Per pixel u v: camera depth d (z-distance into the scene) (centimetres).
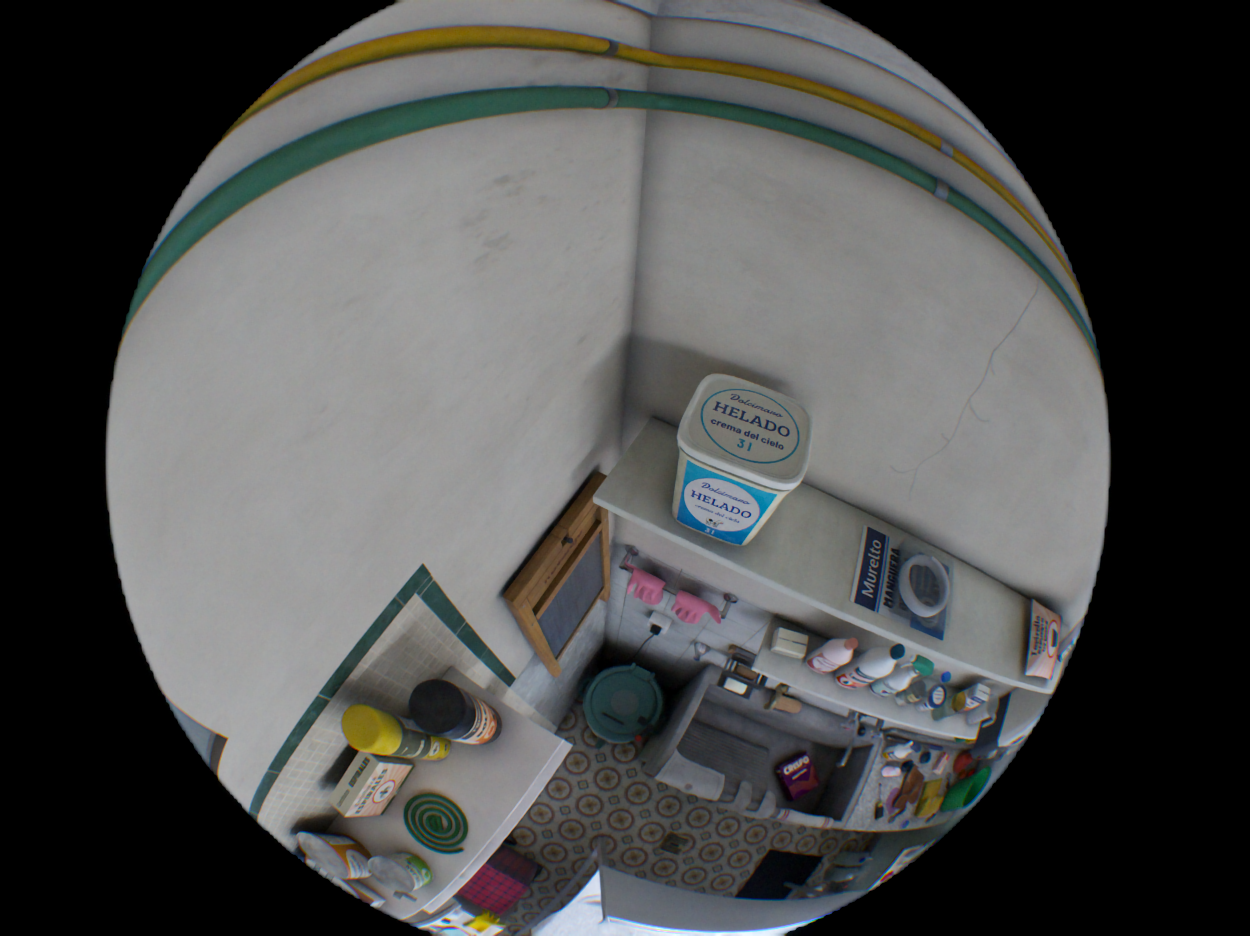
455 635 55.3
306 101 10.4
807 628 101.8
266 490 21.5
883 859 93.4
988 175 18.9
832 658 85.1
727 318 58.0
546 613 80.4
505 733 50.8
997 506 47.6
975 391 41.1
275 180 11.0
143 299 5.9
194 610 15.8
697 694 145.0
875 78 21.4
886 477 59.6
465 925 64.7
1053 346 26.7
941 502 55.2
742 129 37.2
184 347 12.2
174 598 13.8
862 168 32.8
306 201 15.8
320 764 31.6
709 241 51.0
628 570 115.2
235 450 18.2
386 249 23.3
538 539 69.9
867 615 53.3
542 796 176.6
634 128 40.9
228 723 17.7
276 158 10.1
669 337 65.8
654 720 161.1
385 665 41.2
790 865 133.4
